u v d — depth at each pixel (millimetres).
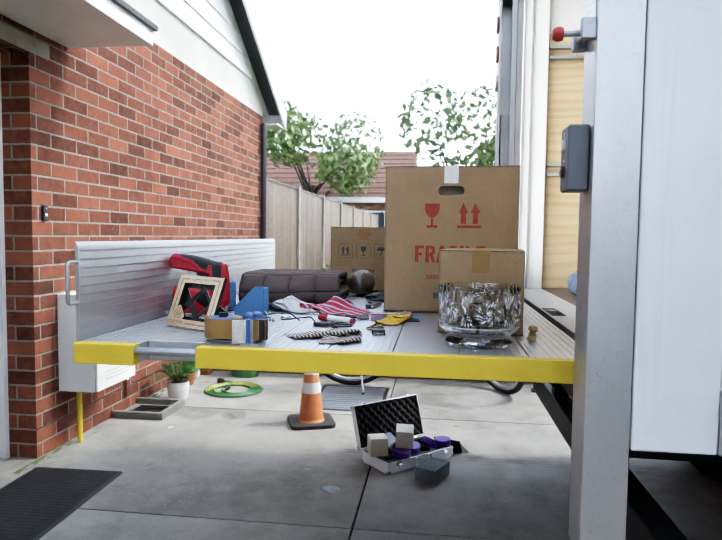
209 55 5258
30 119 2977
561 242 3212
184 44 4742
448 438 3196
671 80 1146
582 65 3147
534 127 3143
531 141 3149
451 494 2711
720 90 1136
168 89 4479
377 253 2852
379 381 4797
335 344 1493
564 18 3148
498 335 1430
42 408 3111
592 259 1187
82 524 2393
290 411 3955
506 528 2401
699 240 1157
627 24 1153
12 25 2840
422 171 2101
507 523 2443
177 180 4664
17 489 2695
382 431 3206
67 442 3323
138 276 1796
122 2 2852
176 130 4629
